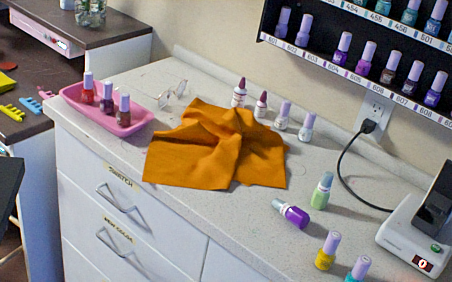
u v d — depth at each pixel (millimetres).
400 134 993
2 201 825
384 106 987
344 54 953
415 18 839
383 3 852
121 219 1042
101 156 942
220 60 1239
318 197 861
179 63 1291
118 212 1039
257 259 756
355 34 969
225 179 889
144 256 1038
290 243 790
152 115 995
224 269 863
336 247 722
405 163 997
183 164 910
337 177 973
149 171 882
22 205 1269
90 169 1048
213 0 1179
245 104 1162
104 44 1234
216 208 831
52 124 1221
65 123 988
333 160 1023
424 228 778
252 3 1109
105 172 1011
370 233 845
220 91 1196
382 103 989
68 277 1383
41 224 1370
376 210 904
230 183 896
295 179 942
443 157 948
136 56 1358
